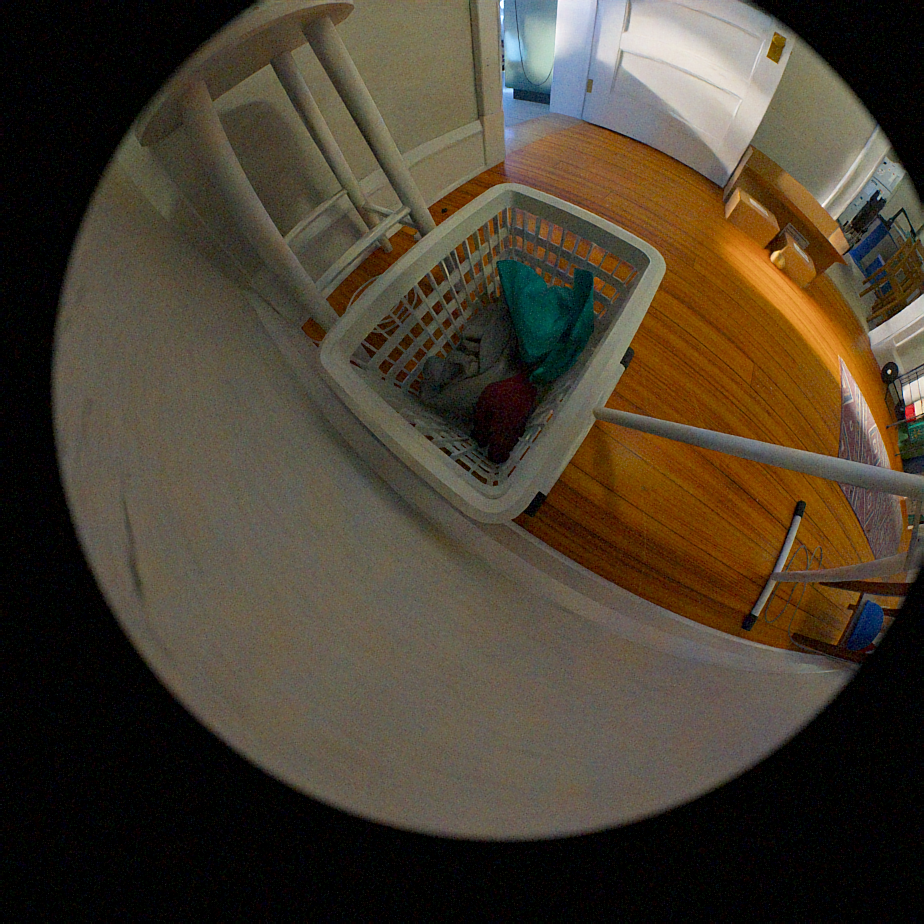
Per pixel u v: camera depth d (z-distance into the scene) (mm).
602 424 473
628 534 406
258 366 212
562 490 437
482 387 379
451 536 240
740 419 463
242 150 181
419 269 304
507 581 218
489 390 334
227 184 109
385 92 314
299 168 314
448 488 206
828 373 492
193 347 110
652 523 409
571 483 441
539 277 374
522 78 977
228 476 79
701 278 591
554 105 984
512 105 1094
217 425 95
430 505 264
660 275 277
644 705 74
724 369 503
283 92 153
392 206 585
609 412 422
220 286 251
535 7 410
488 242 382
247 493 83
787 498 388
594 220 308
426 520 241
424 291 575
